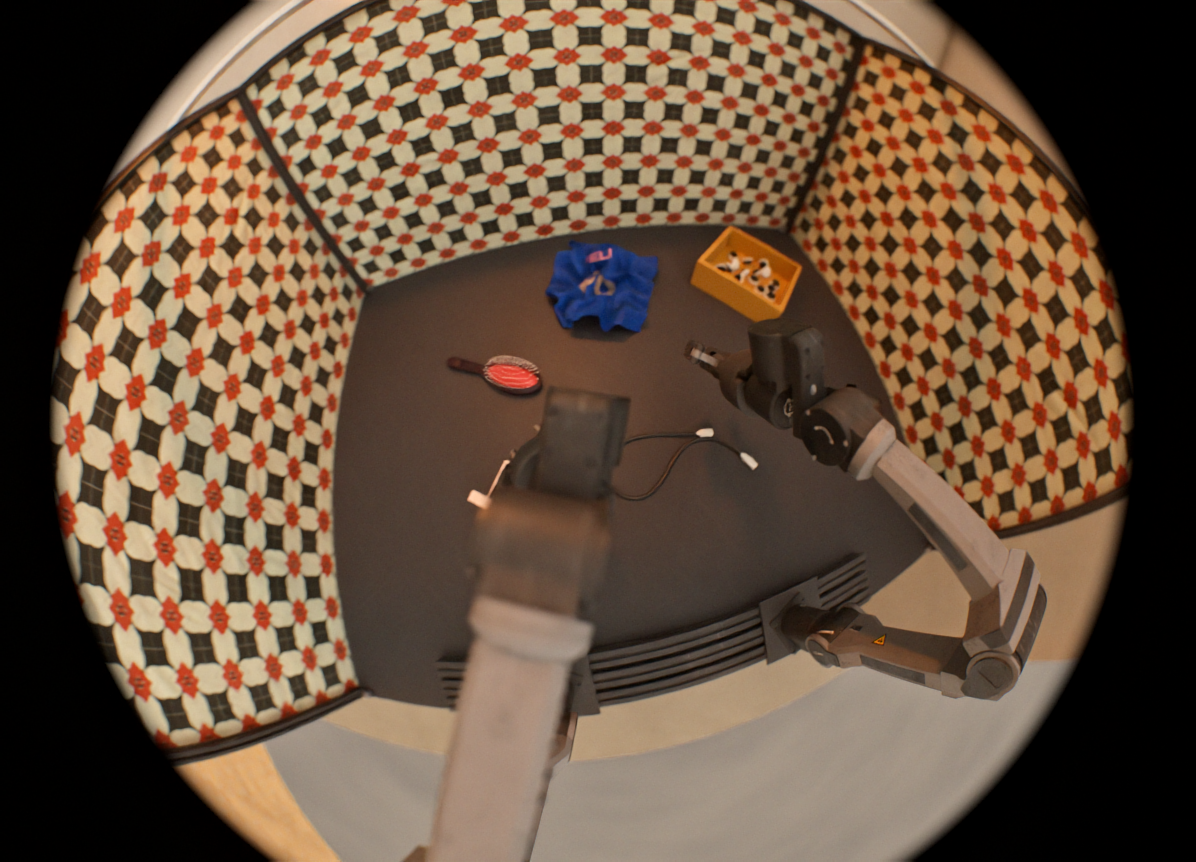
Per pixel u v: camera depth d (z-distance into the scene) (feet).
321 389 1.781
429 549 1.622
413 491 1.748
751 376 1.032
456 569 1.584
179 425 0.544
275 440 1.266
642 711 3.248
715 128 1.602
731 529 1.632
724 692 3.274
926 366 1.440
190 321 0.578
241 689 0.400
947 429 1.301
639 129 1.631
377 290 2.417
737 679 3.338
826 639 0.887
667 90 1.310
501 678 0.315
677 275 2.312
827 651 0.840
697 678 1.262
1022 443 0.593
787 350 0.774
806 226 2.325
